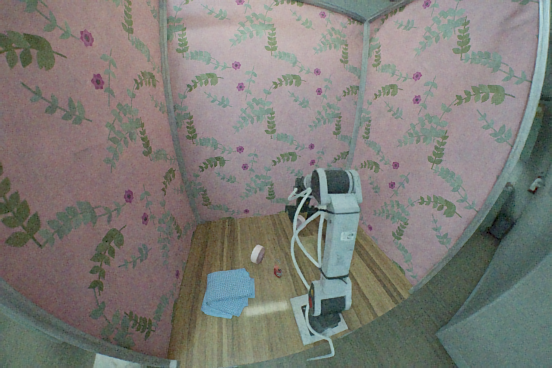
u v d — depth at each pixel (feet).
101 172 0.604
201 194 2.115
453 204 0.906
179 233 1.598
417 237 1.277
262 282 1.485
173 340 0.850
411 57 1.026
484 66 0.455
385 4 1.349
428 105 1.022
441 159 0.997
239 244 1.971
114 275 0.579
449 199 0.944
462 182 0.822
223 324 1.059
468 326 1.315
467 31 0.453
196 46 1.226
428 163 1.135
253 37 1.314
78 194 0.445
